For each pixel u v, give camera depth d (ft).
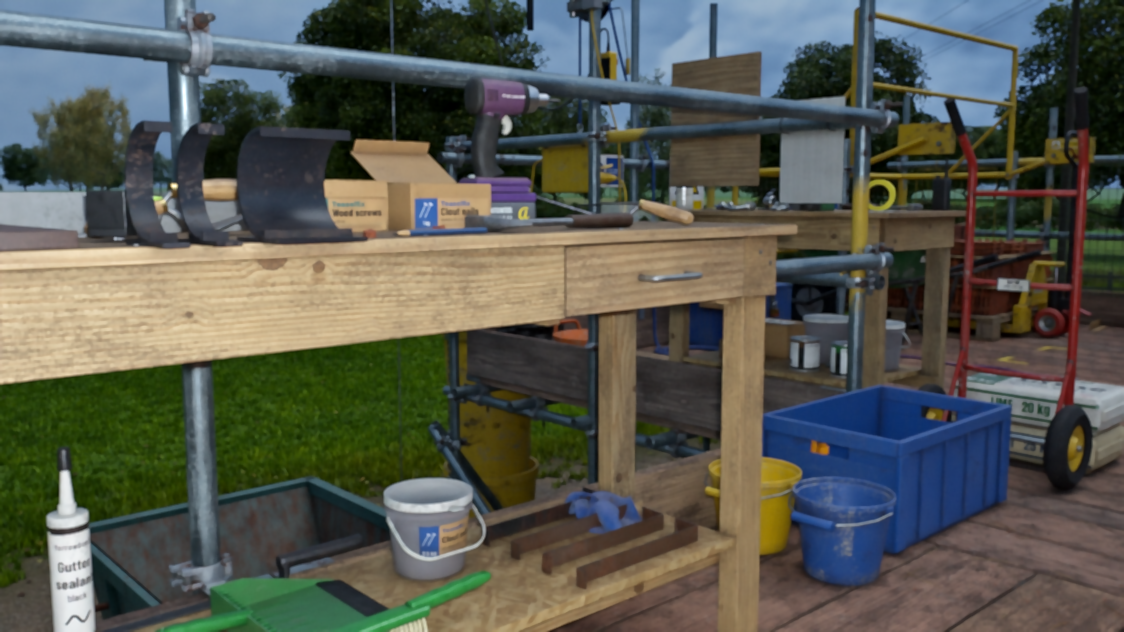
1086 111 8.838
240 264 3.503
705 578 7.019
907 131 16.417
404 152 5.390
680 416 11.829
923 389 9.991
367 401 51.082
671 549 5.607
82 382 56.307
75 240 3.135
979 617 6.361
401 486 5.400
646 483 7.536
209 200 4.469
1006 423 8.547
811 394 10.383
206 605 4.841
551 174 13.532
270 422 46.768
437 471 38.024
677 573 5.701
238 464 39.060
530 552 5.584
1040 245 20.376
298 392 53.617
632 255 4.885
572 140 12.922
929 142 16.140
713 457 8.080
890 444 7.361
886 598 6.663
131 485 36.040
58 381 56.489
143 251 3.220
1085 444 9.376
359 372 60.002
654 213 5.662
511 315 4.386
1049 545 7.675
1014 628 6.198
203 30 4.889
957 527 8.095
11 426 45.704
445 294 4.128
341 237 3.590
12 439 43.159
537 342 13.768
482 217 4.557
